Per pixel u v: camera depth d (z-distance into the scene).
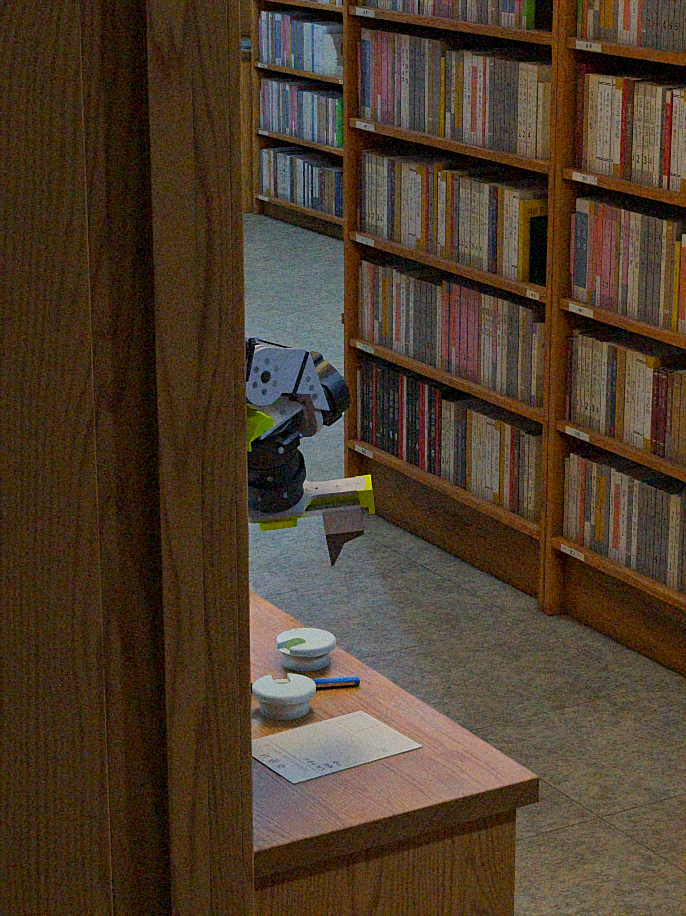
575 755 4.265
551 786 4.130
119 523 1.296
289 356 1.980
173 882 1.365
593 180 4.615
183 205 1.252
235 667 1.363
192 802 1.358
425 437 5.422
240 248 1.298
